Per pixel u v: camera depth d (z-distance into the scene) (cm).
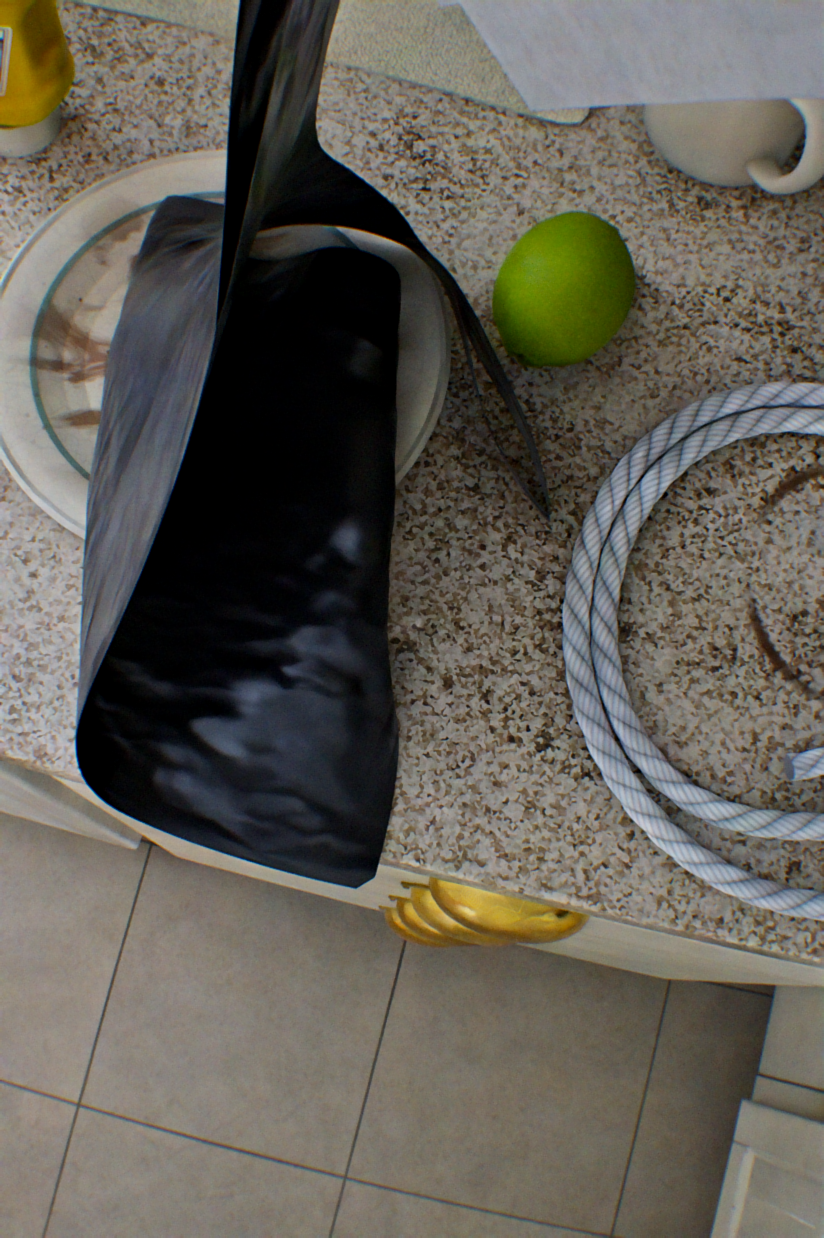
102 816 103.1
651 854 49.2
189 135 57.5
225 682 47.2
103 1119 128.9
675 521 53.2
